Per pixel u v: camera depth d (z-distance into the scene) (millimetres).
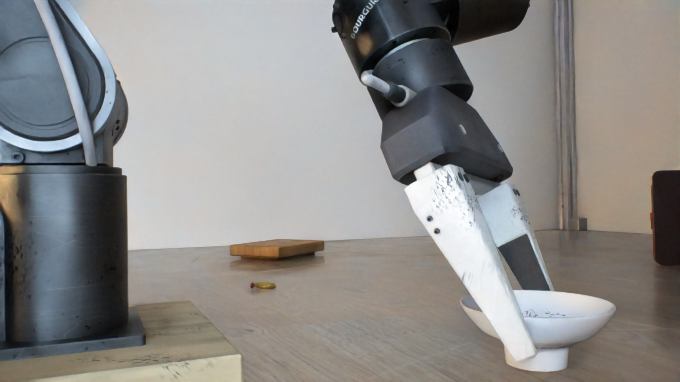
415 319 399
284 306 454
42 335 267
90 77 265
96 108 265
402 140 270
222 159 1034
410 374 277
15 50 256
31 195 267
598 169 1265
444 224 258
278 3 1081
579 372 276
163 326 316
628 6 1190
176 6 1007
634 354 305
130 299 497
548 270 637
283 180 1078
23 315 266
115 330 286
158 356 256
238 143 1046
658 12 1126
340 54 1128
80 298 274
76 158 282
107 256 285
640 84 1165
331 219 1115
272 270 676
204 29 1026
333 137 1120
